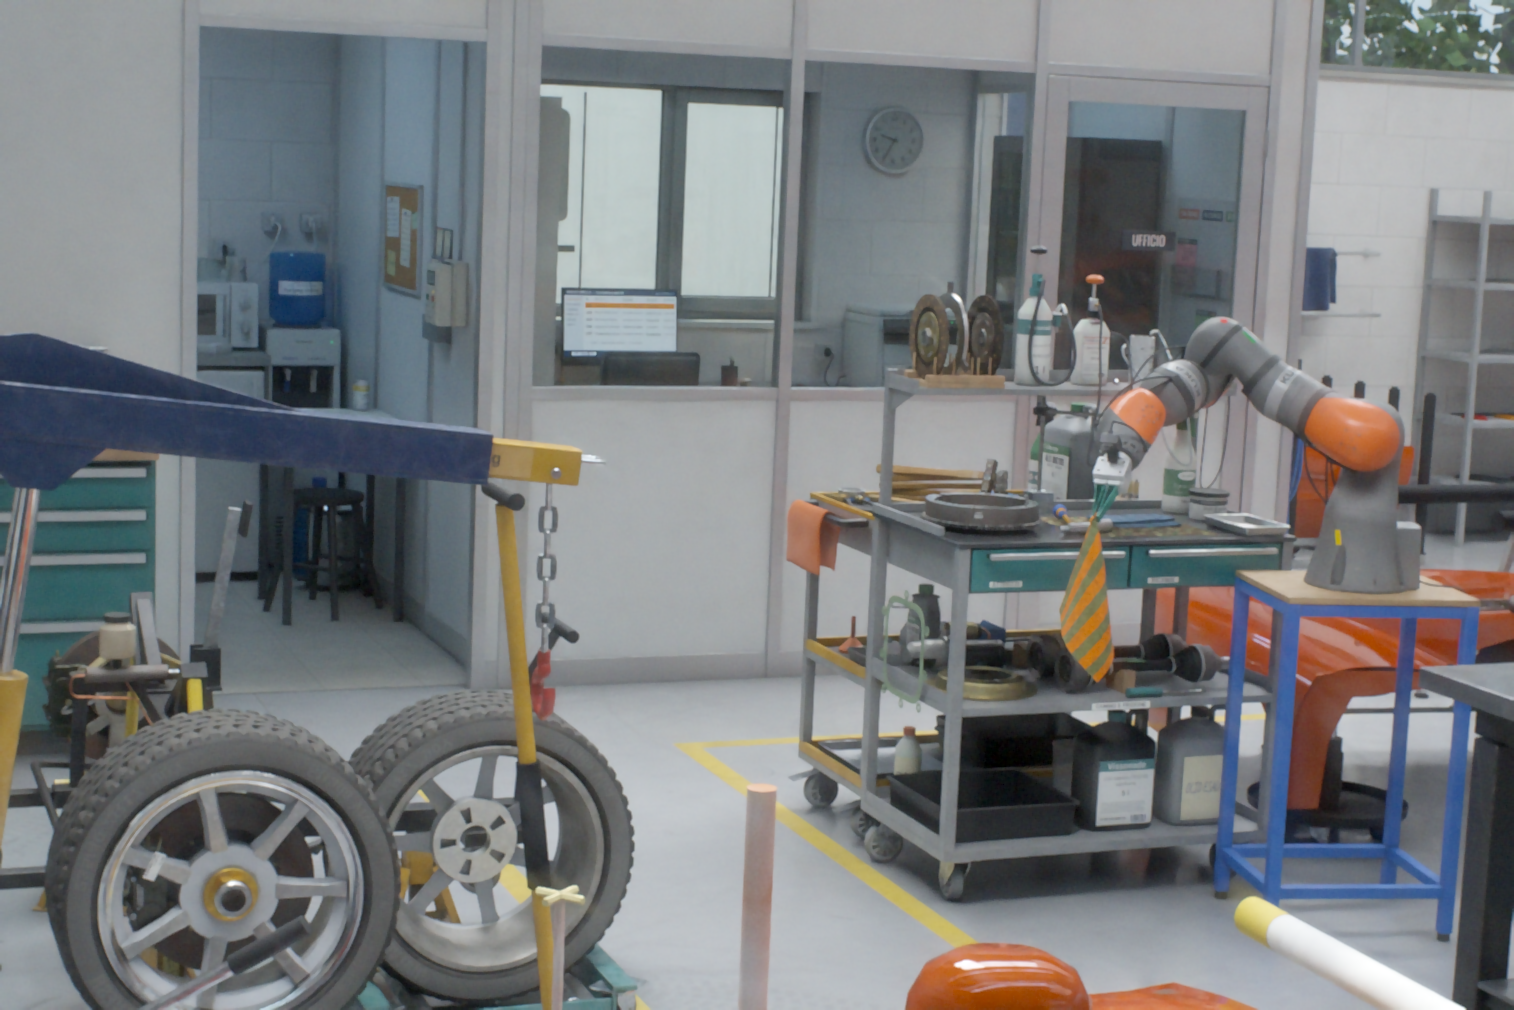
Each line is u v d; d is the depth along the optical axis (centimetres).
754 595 845.5
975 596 876.3
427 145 890.9
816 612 679.3
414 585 919.0
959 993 208.7
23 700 315.3
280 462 320.5
